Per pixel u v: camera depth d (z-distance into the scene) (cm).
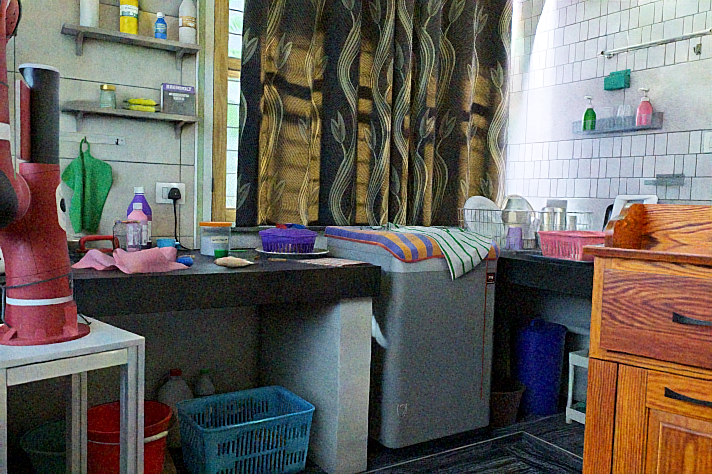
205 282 181.8
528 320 305.1
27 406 225.3
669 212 151.2
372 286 215.2
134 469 138.6
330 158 275.5
